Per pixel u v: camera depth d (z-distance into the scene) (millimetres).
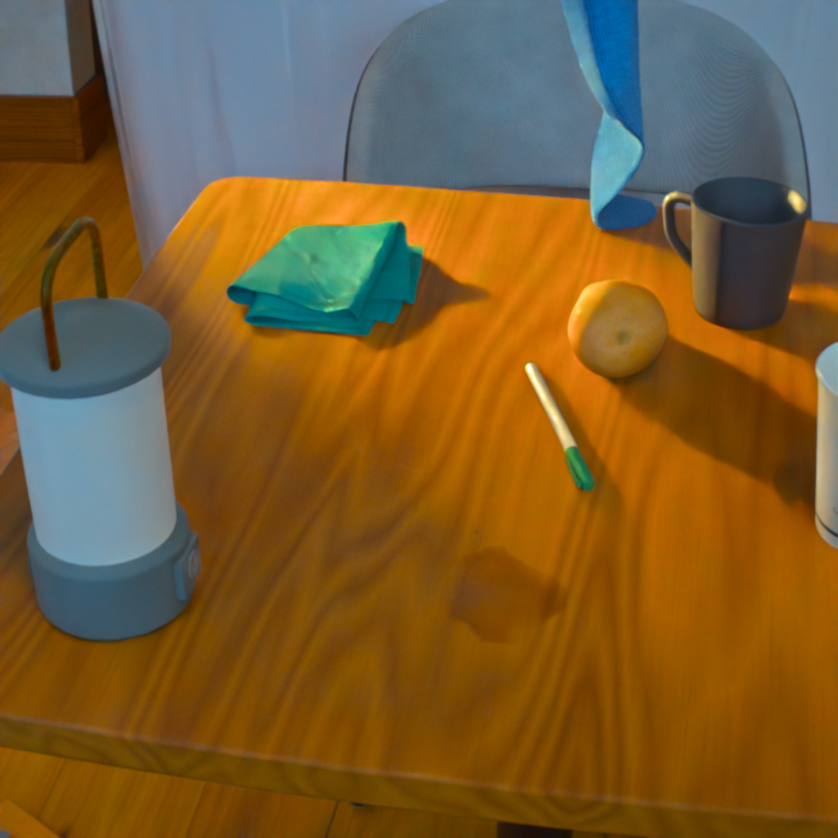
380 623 856
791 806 733
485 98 1721
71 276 2843
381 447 1005
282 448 1004
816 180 2032
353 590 881
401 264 1191
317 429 1023
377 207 1317
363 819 1712
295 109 1954
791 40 1867
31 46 3181
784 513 941
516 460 992
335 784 770
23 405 774
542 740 777
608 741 775
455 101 1712
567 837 1242
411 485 969
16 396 777
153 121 2176
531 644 840
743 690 806
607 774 755
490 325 1141
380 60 1643
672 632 847
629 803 741
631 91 1187
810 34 1874
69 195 3156
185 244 1260
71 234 755
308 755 768
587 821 752
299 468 985
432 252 1244
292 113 1960
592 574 892
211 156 2096
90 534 804
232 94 2000
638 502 952
